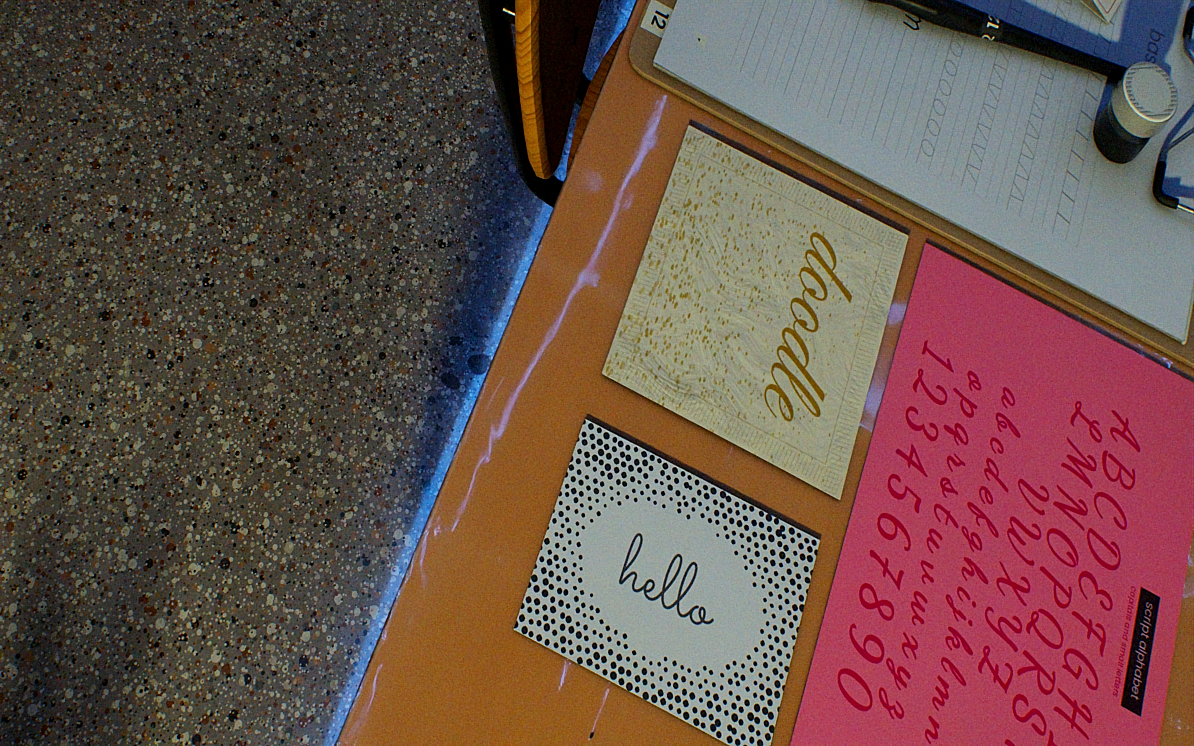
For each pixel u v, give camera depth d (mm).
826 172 603
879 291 583
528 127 675
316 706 1228
